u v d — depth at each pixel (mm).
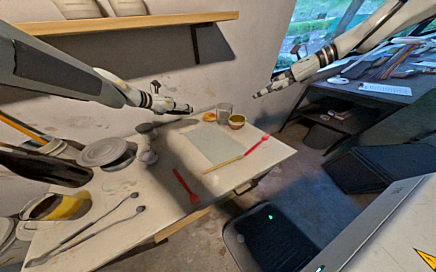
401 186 252
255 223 790
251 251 694
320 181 1207
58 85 155
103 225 351
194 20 338
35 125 448
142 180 451
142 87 525
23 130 409
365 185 945
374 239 174
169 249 914
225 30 516
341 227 934
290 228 758
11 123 388
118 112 553
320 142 1404
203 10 436
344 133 1222
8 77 118
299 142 1611
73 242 327
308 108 1448
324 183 1190
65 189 447
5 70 110
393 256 157
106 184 449
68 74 158
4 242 512
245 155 495
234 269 814
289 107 1395
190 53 517
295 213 1023
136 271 841
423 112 1878
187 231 987
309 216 1001
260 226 776
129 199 402
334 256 185
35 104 409
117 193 420
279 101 1183
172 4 391
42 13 300
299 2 31305
